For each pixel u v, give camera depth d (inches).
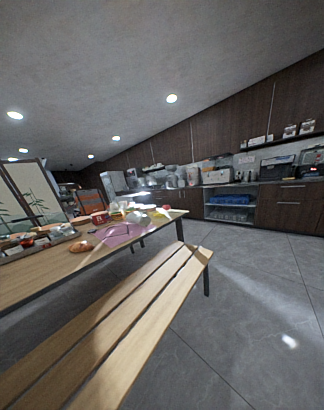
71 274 13.38
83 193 60.46
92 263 15.02
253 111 61.98
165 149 105.00
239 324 24.27
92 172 230.02
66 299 34.35
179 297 18.35
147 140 113.98
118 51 38.02
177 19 32.03
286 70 51.10
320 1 31.60
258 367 18.67
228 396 16.50
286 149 59.53
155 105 66.39
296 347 20.31
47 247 20.40
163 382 18.25
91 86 49.73
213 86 57.16
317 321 23.39
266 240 52.59
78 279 41.67
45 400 10.46
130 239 20.27
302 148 56.21
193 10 30.65
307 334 21.74
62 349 13.75
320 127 51.14
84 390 10.76
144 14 30.40
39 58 37.54
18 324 28.98
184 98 63.31
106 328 15.34
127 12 29.72
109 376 11.40
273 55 45.03
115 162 164.55
